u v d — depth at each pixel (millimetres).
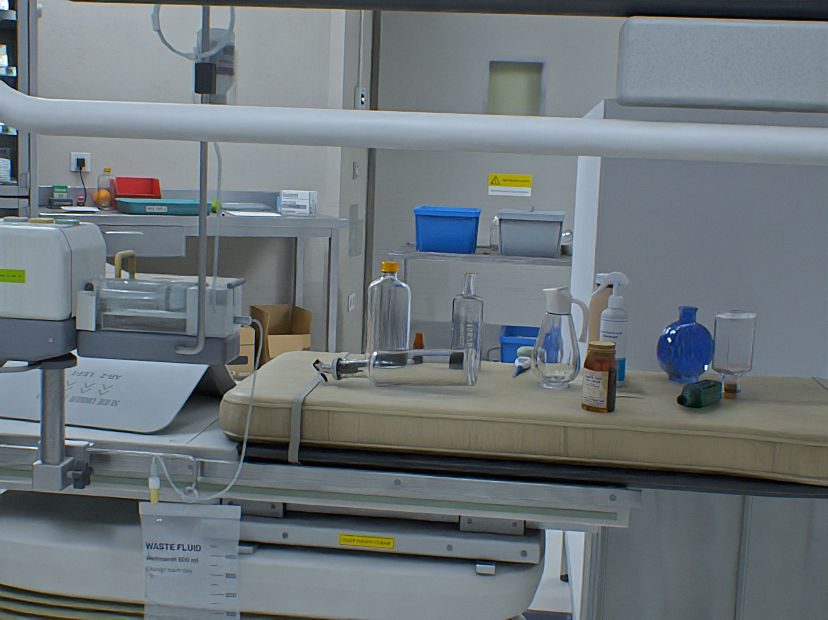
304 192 5048
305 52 5455
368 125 995
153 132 1018
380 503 1678
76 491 1800
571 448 1662
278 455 1697
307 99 5490
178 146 5273
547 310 1860
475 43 6249
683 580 2231
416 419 1686
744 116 2169
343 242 5770
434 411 1687
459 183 6353
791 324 2208
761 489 1622
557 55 6207
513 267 6376
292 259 5568
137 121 1014
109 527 1809
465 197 6359
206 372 1969
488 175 6329
